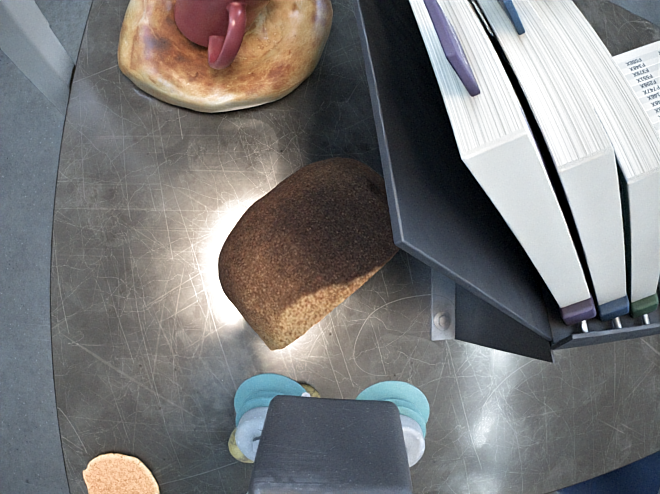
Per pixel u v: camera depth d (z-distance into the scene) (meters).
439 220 0.181
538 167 0.146
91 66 0.403
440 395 0.456
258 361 0.421
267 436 0.091
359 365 0.441
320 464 0.083
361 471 0.081
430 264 0.164
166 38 0.382
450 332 0.460
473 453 0.460
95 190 0.399
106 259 0.397
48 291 1.258
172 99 0.398
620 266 0.235
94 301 0.392
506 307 0.219
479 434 0.463
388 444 0.090
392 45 0.225
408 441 0.155
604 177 0.152
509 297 0.230
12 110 1.256
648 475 0.912
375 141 0.461
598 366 0.505
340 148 0.452
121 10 0.413
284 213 0.372
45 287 1.257
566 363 0.493
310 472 0.080
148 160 0.412
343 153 0.453
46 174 1.279
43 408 1.219
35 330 1.237
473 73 0.148
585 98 0.149
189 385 0.405
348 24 0.465
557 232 0.189
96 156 0.401
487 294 0.200
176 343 0.406
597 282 0.254
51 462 1.204
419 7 0.178
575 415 0.493
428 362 0.456
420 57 0.265
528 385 0.480
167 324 0.406
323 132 0.450
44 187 1.276
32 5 0.277
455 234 0.191
